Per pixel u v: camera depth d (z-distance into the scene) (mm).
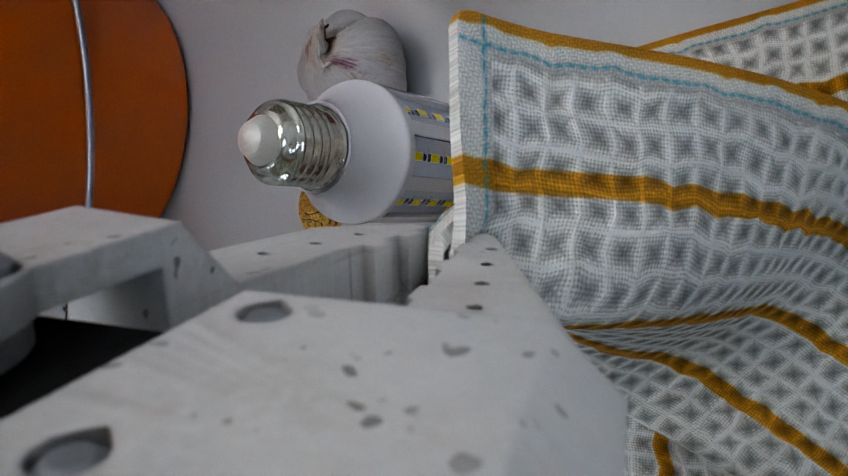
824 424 203
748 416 208
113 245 61
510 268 92
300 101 348
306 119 198
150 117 365
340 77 284
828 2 219
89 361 54
